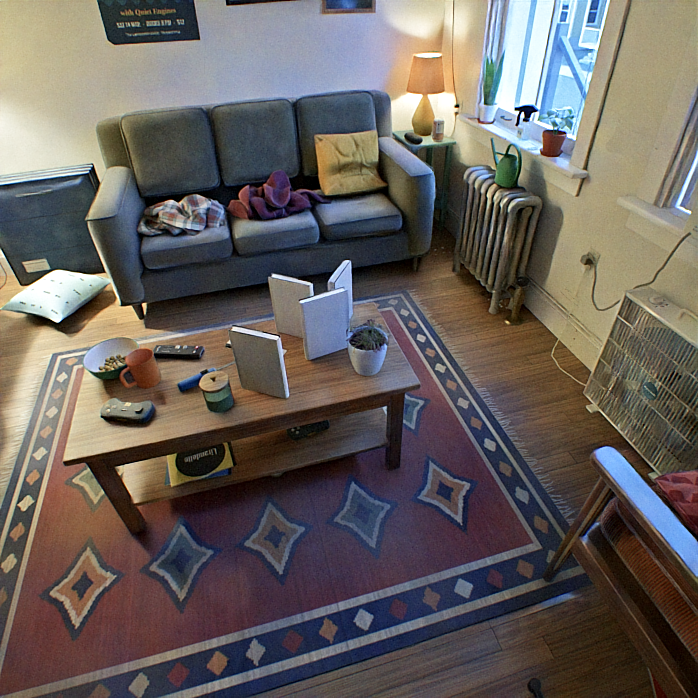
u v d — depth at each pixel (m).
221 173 2.544
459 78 2.616
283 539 1.458
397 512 1.518
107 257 2.130
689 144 1.409
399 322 2.323
